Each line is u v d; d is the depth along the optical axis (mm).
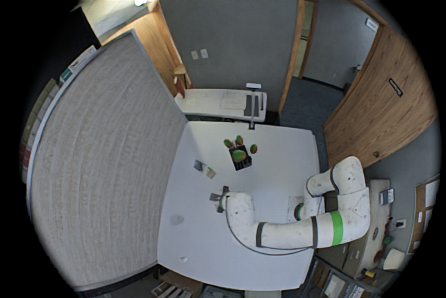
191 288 747
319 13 764
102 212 329
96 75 244
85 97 227
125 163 532
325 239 211
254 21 635
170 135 972
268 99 1529
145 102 634
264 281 527
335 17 644
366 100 669
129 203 538
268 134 1048
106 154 399
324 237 216
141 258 498
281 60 959
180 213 847
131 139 569
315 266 823
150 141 740
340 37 983
